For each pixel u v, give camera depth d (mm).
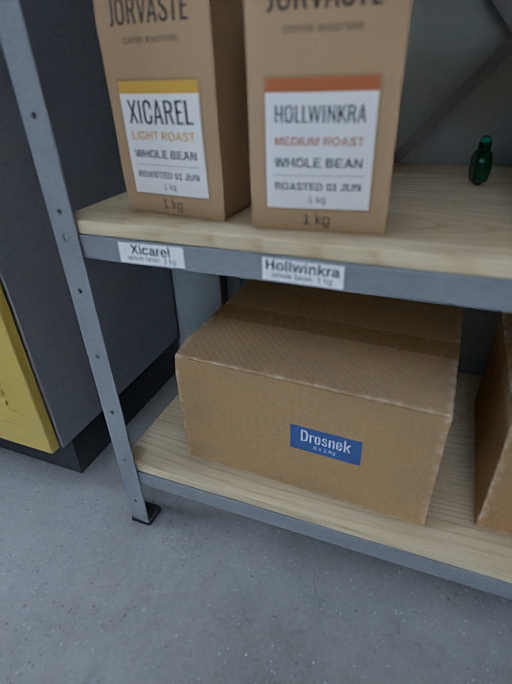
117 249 520
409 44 702
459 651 619
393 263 413
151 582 716
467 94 683
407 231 452
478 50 675
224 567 734
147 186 520
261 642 636
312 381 576
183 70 431
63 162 726
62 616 675
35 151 487
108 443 981
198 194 494
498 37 660
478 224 465
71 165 743
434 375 579
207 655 624
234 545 767
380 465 593
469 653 617
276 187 441
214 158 466
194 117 450
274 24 373
